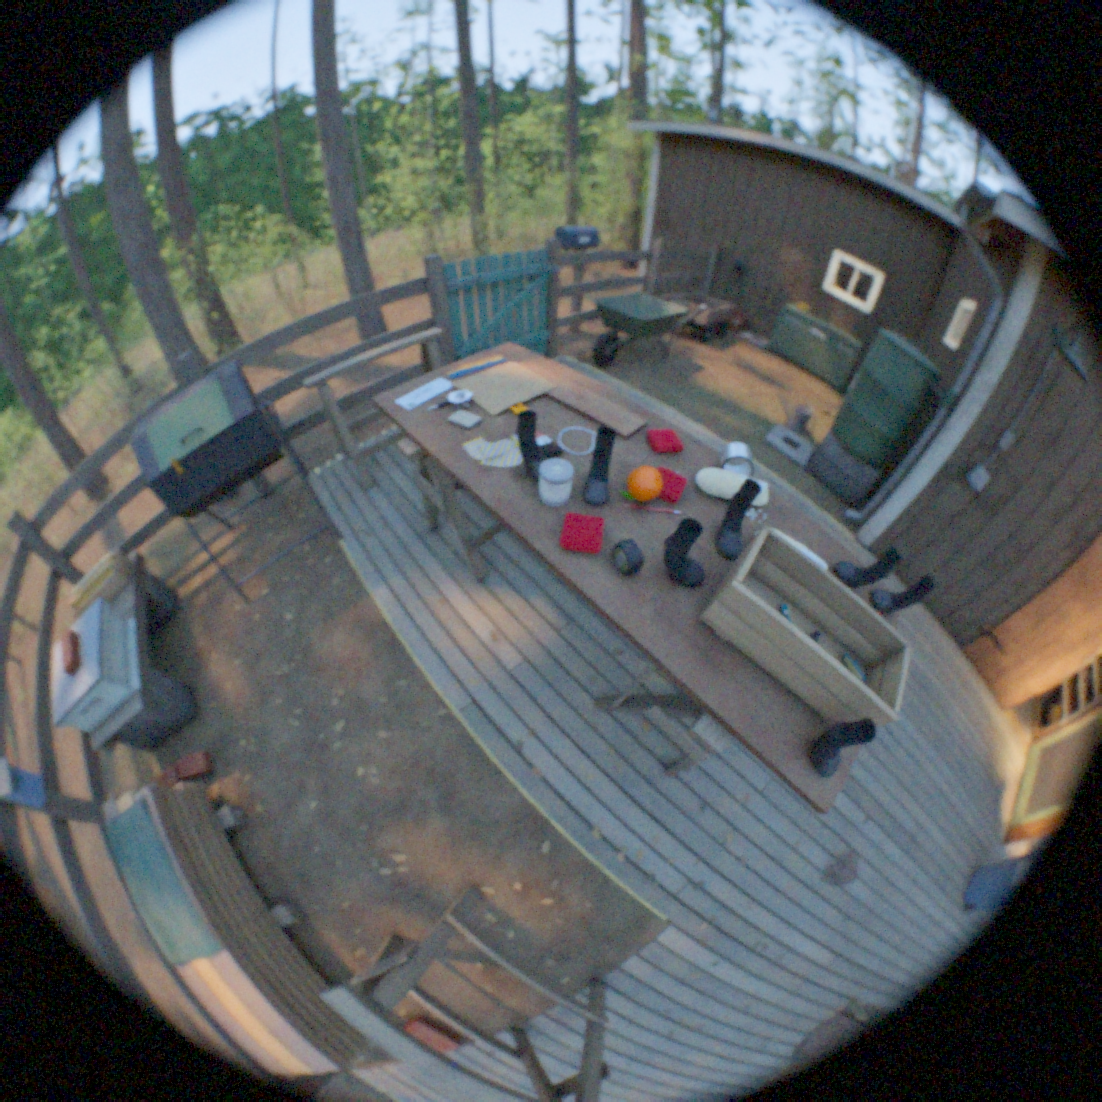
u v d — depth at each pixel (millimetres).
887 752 962
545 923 772
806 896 641
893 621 674
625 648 1468
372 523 1910
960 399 854
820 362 3143
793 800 962
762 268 3248
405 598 1628
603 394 1297
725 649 689
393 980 324
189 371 1224
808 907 597
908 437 1586
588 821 1039
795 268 2886
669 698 853
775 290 3319
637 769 1153
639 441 1117
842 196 1682
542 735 1254
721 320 3496
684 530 714
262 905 616
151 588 1329
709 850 903
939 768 771
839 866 681
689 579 767
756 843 880
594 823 1030
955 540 1105
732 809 996
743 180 2487
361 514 2011
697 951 604
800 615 690
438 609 1595
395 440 2019
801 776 491
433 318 2158
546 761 1190
